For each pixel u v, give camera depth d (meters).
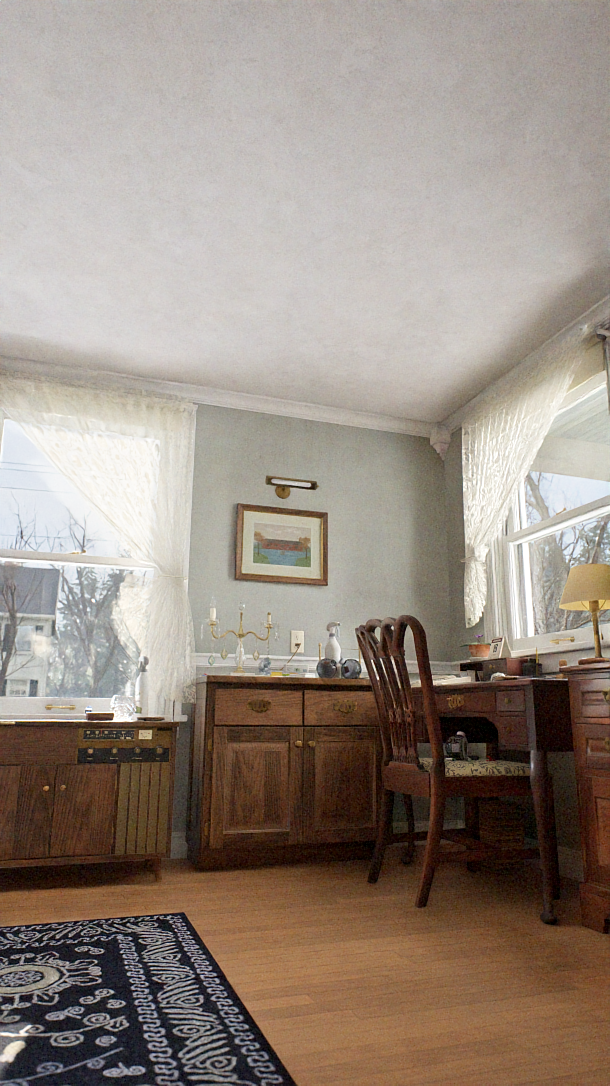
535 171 2.230
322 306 2.974
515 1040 1.424
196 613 3.498
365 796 3.187
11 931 2.094
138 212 2.426
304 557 3.740
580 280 2.783
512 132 2.082
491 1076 1.280
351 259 2.666
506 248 2.597
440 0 1.701
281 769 3.092
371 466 4.014
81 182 2.292
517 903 2.477
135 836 2.740
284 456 3.849
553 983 1.732
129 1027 1.457
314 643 3.665
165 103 1.993
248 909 2.372
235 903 2.446
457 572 3.929
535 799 2.320
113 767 2.761
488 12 1.729
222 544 3.621
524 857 2.536
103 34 1.793
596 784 2.225
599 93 1.950
